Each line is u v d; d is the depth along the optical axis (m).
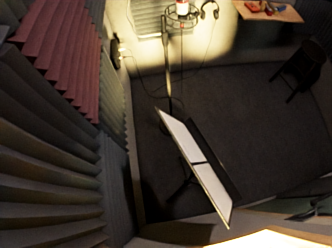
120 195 0.828
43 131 0.365
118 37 1.489
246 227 0.703
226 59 1.991
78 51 0.589
